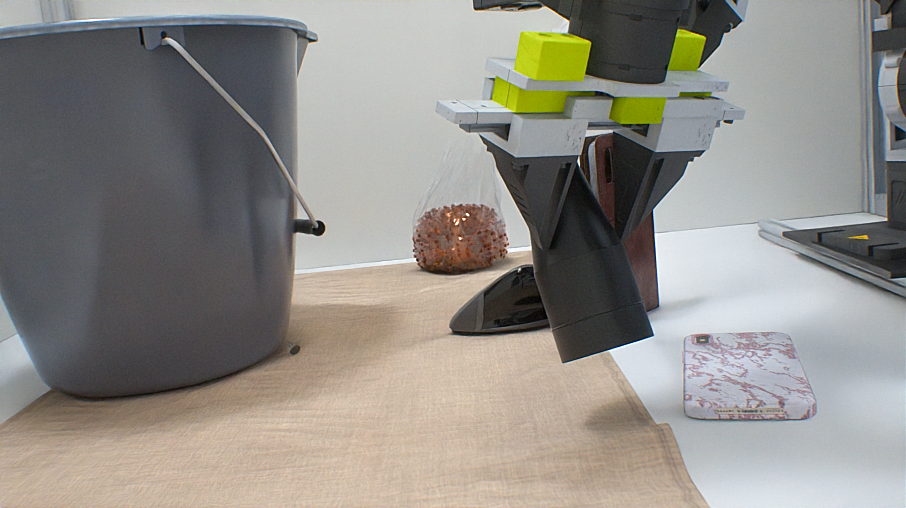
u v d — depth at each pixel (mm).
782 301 729
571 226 480
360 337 754
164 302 617
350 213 1132
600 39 431
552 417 518
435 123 1111
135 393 641
